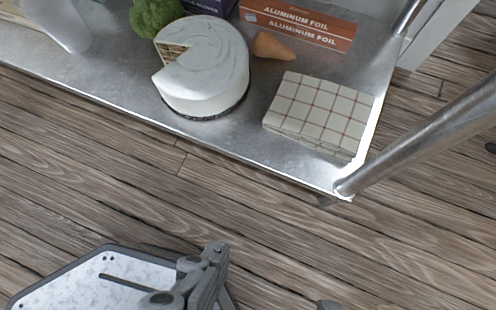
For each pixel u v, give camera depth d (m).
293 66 0.760
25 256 0.820
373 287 0.769
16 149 0.924
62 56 0.791
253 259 0.800
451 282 0.767
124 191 0.871
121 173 0.889
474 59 0.980
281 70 0.757
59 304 0.540
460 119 0.265
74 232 0.837
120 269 0.556
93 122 0.947
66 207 0.861
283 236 0.817
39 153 0.918
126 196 0.866
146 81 0.758
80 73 0.772
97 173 0.891
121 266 0.558
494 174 0.854
